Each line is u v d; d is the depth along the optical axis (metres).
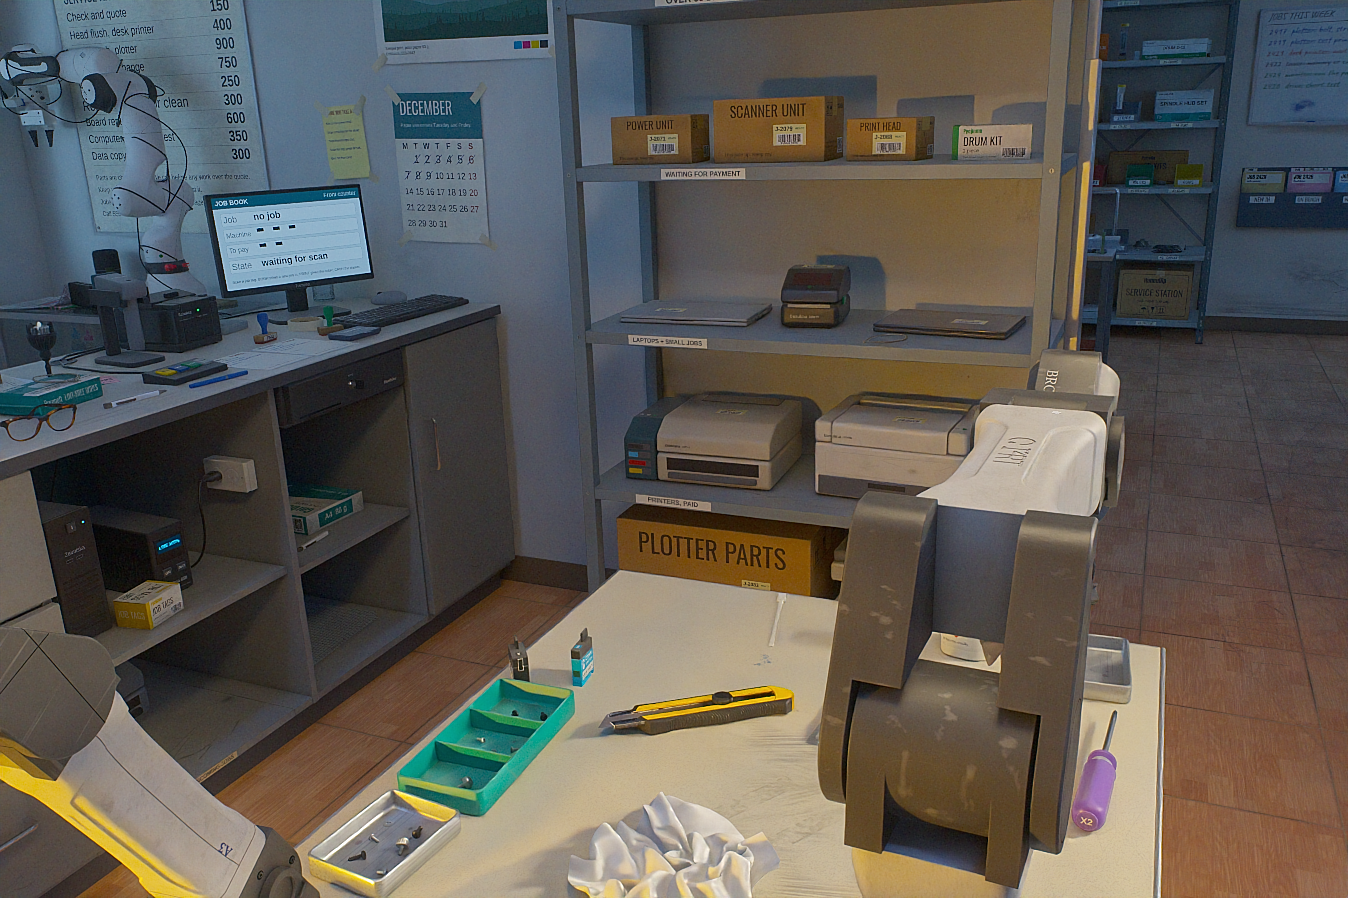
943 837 0.436
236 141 3.470
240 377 2.393
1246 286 6.744
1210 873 2.109
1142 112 6.696
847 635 0.429
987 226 2.658
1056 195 2.160
